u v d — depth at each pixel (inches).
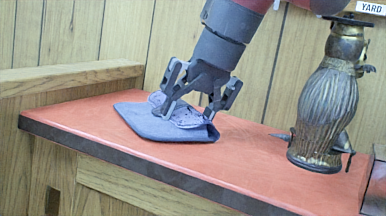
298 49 34.48
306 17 33.87
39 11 45.24
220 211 25.12
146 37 40.23
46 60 45.79
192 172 24.69
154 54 40.13
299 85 34.86
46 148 31.24
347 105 26.61
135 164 26.19
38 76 29.74
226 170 25.56
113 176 28.08
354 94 26.81
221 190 23.97
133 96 38.23
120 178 27.86
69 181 29.74
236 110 37.47
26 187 32.22
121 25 41.20
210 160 26.67
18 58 47.45
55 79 31.12
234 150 29.12
